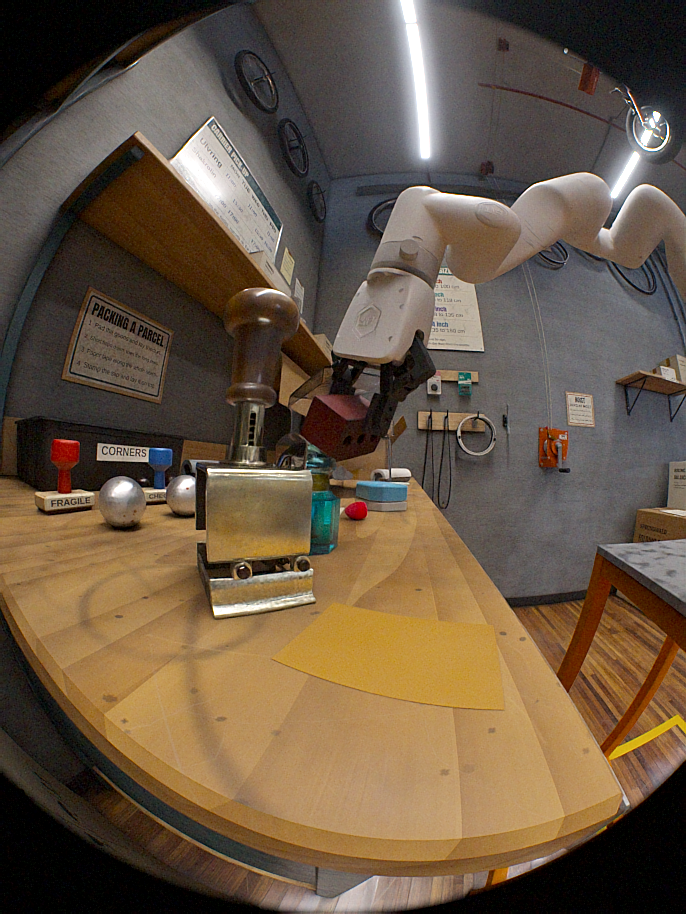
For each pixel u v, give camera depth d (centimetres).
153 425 66.0
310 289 177.7
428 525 28.3
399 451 171.3
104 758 9.0
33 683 16.2
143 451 39.2
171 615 8.2
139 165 21.5
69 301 34.1
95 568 9.8
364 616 10.0
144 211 33.5
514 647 6.7
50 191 16.3
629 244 18.0
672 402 113.4
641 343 123.5
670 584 14.1
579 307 140.8
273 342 12.1
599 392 137.1
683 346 105.2
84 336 40.3
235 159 67.5
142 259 49.1
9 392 25.1
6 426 24.5
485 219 18.6
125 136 23.2
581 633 31.8
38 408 32.3
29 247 19.3
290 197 125.4
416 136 129.9
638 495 123.6
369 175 188.1
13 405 26.4
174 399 73.3
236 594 9.5
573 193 15.3
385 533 24.7
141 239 41.7
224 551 9.3
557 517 142.9
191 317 75.1
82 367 41.5
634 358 126.6
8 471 25.1
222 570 13.6
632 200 11.7
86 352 41.8
